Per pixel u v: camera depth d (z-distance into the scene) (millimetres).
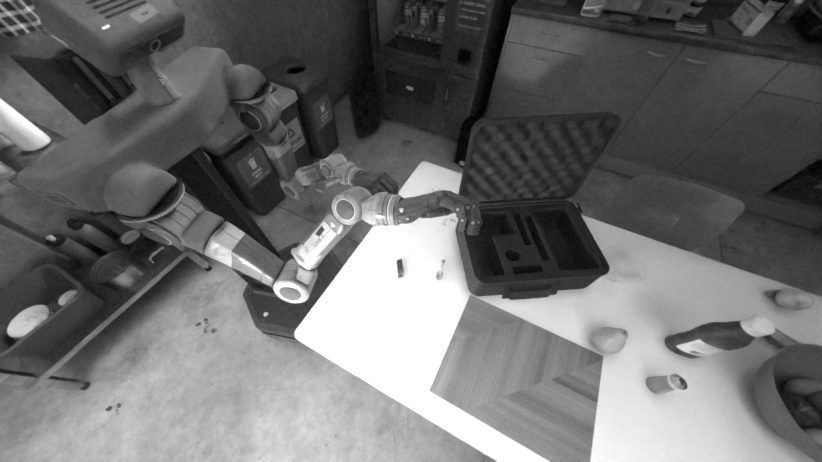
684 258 906
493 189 847
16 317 1224
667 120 1764
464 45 1787
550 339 762
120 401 1328
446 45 1837
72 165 486
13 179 880
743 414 669
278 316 1298
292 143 1882
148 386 1362
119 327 1521
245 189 1710
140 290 1383
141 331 1509
